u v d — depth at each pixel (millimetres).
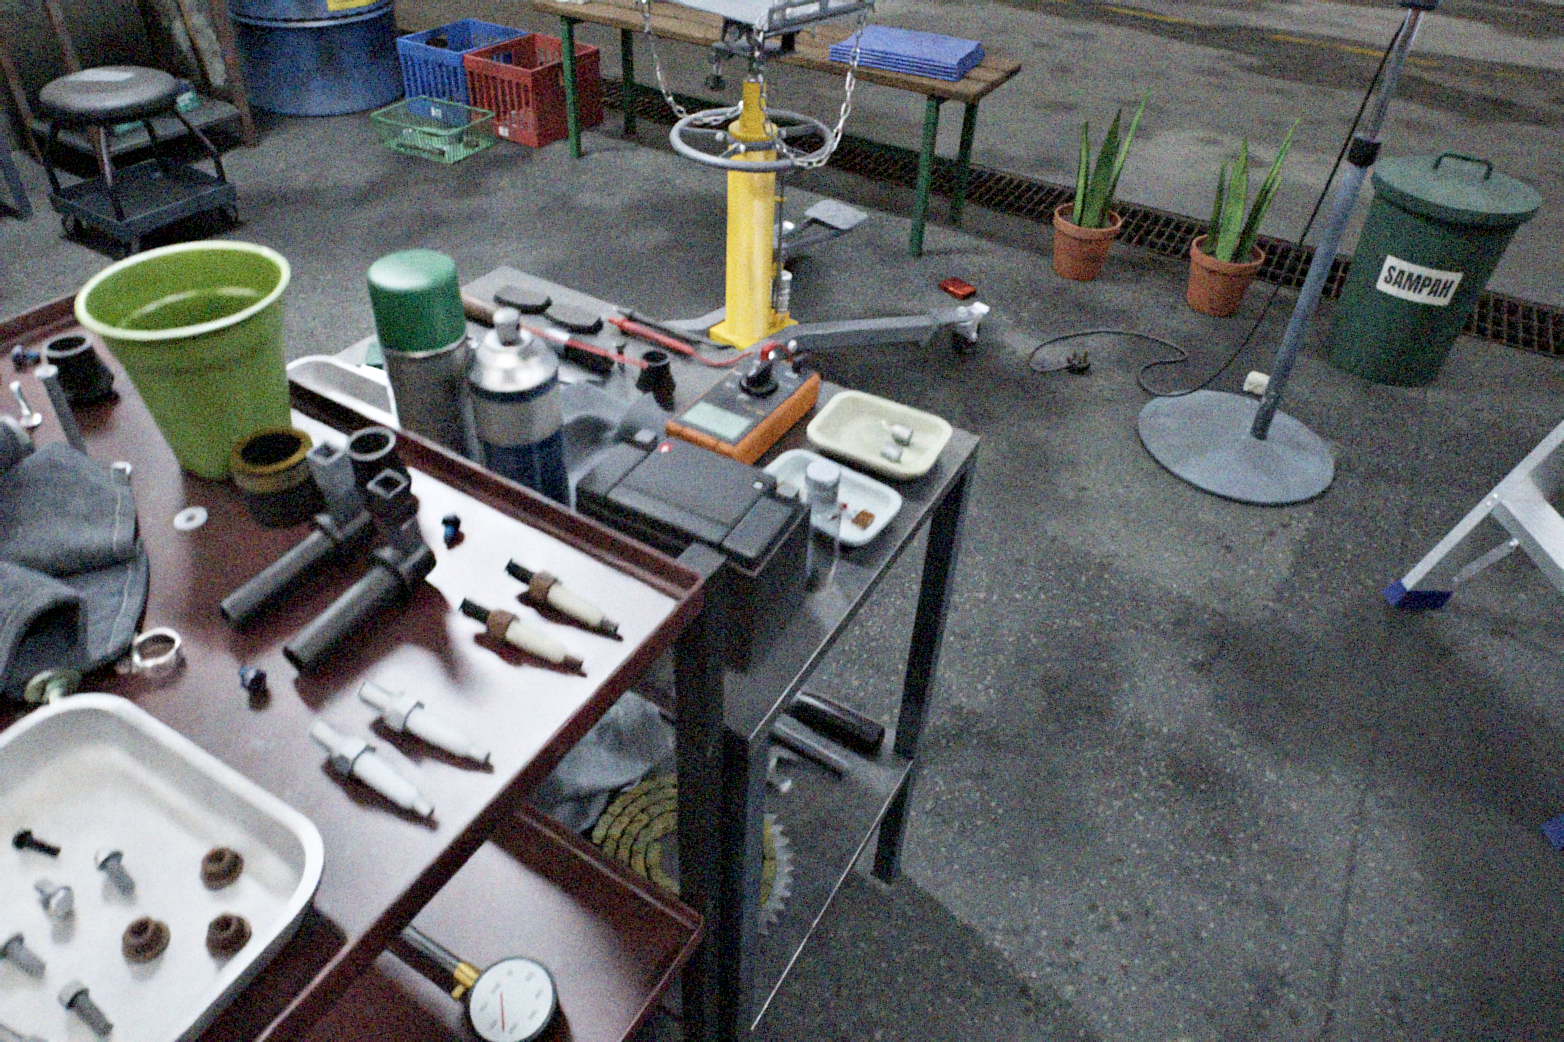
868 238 2941
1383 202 2253
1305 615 1769
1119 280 2783
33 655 506
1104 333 2544
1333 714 1595
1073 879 1356
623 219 2991
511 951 746
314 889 396
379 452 626
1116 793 1466
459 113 3549
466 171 3249
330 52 3515
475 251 2793
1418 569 1769
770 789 1160
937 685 1618
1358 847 1407
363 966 398
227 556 585
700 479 716
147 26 3333
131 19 3447
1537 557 1566
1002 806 1443
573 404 972
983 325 2555
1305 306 1931
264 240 2809
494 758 481
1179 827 1424
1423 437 2223
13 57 3189
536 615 556
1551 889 1365
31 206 2939
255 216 2932
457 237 2861
